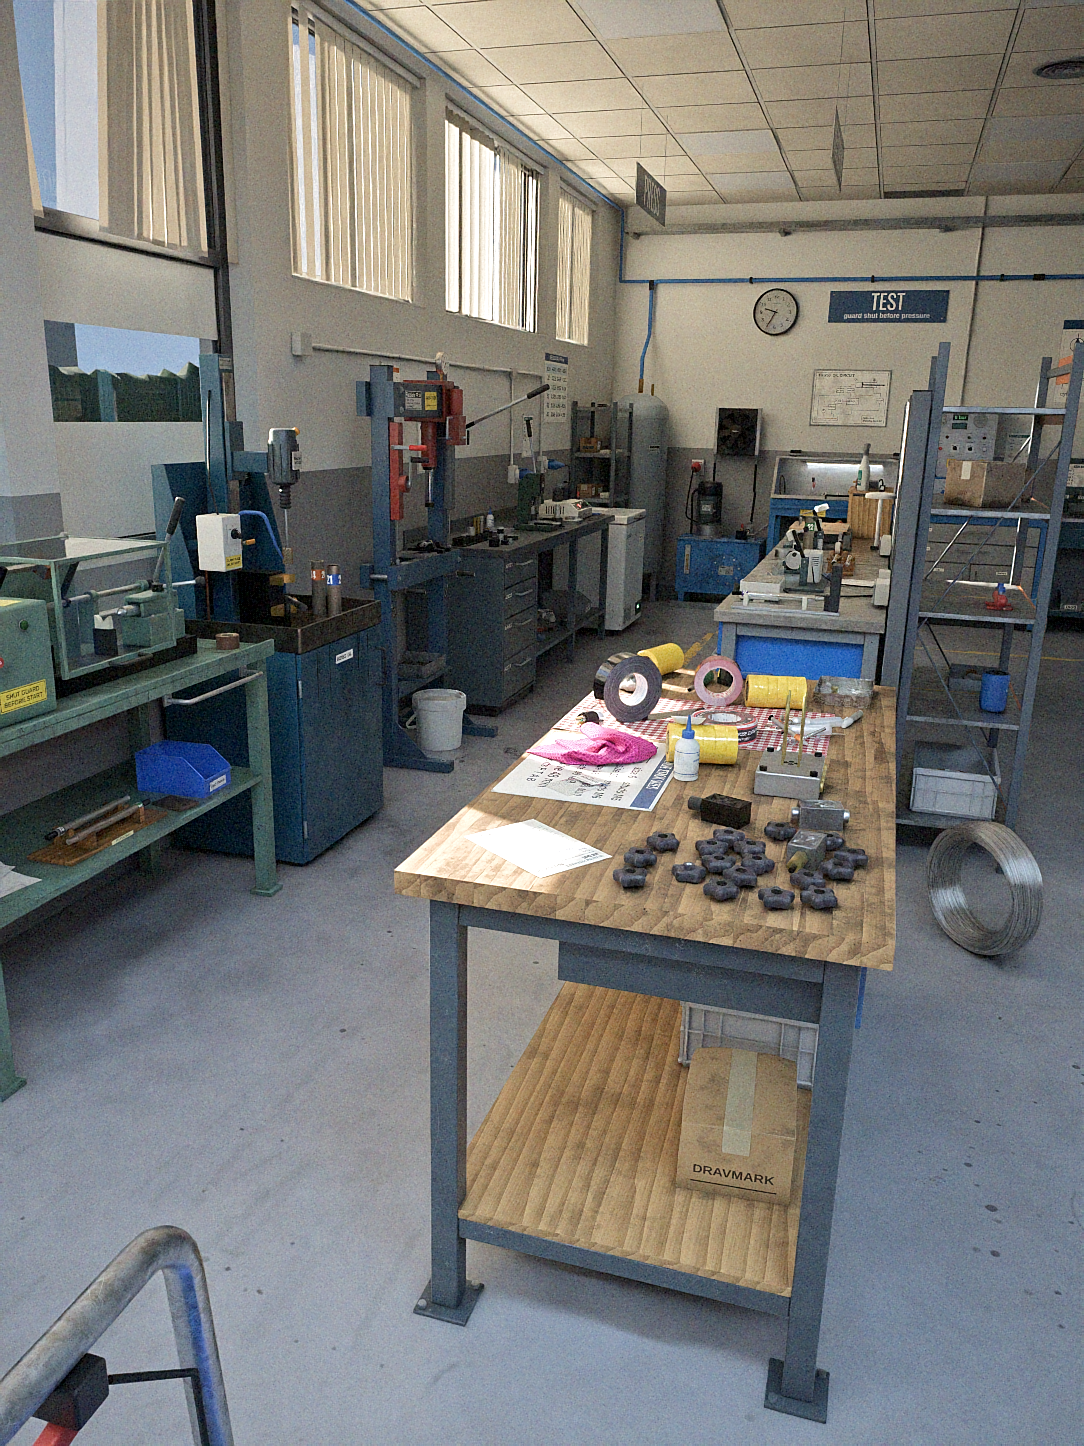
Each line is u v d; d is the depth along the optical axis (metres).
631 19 4.789
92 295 3.547
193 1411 0.804
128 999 2.995
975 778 3.993
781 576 4.337
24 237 3.088
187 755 3.460
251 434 4.348
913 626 3.831
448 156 5.907
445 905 1.763
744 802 1.948
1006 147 6.883
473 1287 2.021
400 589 4.780
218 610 4.009
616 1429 1.760
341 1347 1.901
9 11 2.958
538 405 7.665
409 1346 1.907
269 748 3.557
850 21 4.773
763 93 5.854
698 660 7.310
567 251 8.101
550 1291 2.033
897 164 7.406
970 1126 2.537
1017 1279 2.087
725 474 9.486
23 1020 2.882
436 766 4.928
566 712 5.967
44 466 3.250
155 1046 2.779
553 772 2.207
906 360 8.840
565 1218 1.906
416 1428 1.753
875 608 4.108
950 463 3.927
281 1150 2.401
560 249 7.935
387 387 4.498
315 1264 2.084
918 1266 2.113
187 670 3.052
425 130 5.501
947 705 4.066
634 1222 1.901
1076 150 6.919
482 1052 2.786
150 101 3.601
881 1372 1.876
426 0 4.634
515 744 5.372
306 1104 2.562
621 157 7.386
